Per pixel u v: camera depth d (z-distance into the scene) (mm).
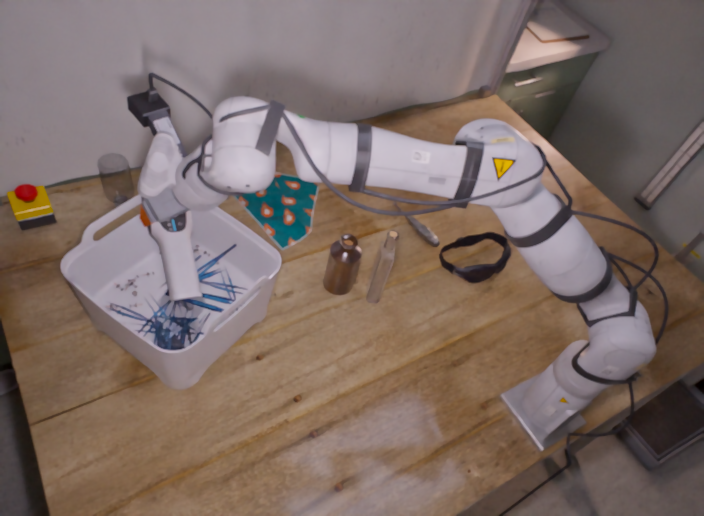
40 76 1130
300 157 627
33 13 1047
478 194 670
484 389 1168
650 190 2209
